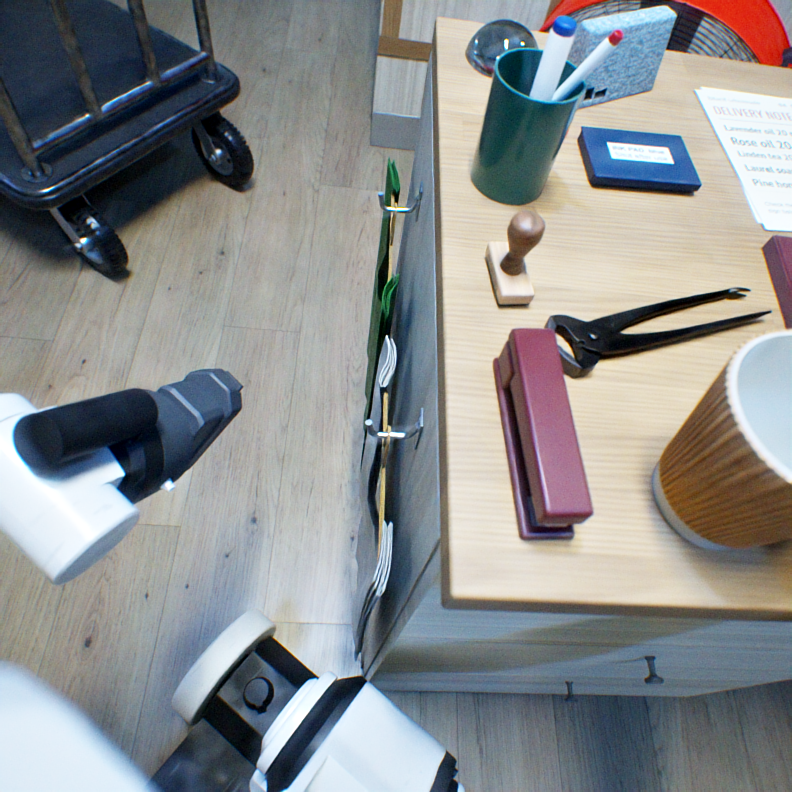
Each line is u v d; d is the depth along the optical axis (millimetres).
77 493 376
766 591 359
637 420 411
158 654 1117
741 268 506
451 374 410
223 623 1159
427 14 1620
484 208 502
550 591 341
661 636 570
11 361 1386
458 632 560
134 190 1716
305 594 1207
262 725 897
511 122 446
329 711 570
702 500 331
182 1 2248
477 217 495
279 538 1258
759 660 700
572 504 325
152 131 1430
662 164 543
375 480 690
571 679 877
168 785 880
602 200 528
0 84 1128
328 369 1491
